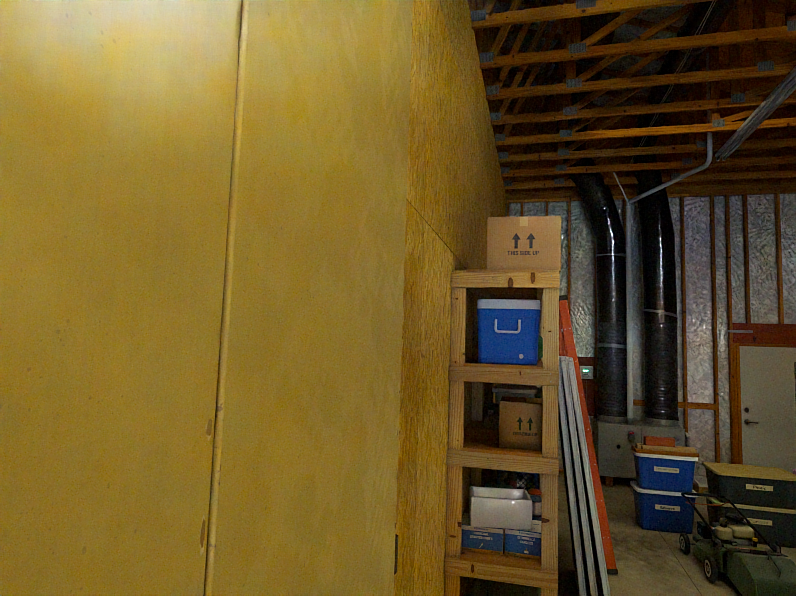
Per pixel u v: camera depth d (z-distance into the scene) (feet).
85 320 0.721
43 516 0.662
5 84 0.610
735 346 25.064
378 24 2.024
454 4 10.687
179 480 0.914
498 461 9.938
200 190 0.964
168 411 0.885
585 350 27.005
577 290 27.345
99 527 0.747
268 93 1.204
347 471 1.733
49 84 0.665
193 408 0.950
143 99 0.823
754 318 25.223
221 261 1.030
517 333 10.509
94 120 0.732
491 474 16.506
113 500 0.771
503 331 10.501
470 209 13.543
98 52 0.738
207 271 0.987
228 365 1.057
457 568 9.934
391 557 2.277
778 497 17.190
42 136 0.656
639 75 23.830
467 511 12.703
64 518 0.691
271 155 1.220
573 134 20.371
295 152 1.341
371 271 1.966
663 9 18.968
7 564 0.617
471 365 10.242
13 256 0.621
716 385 25.104
